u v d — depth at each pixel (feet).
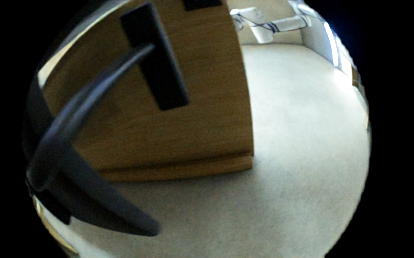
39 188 0.177
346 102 2.142
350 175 1.219
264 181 1.841
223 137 1.894
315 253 0.787
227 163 1.995
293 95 2.841
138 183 2.387
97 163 2.472
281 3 3.985
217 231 1.568
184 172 2.086
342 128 1.818
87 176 0.442
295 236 1.166
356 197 0.851
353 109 1.908
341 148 1.606
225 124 1.759
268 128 2.434
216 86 1.449
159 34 0.747
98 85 0.373
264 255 1.159
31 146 0.230
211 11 0.931
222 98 1.536
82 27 1.003
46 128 0.280
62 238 1.518
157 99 1.066
